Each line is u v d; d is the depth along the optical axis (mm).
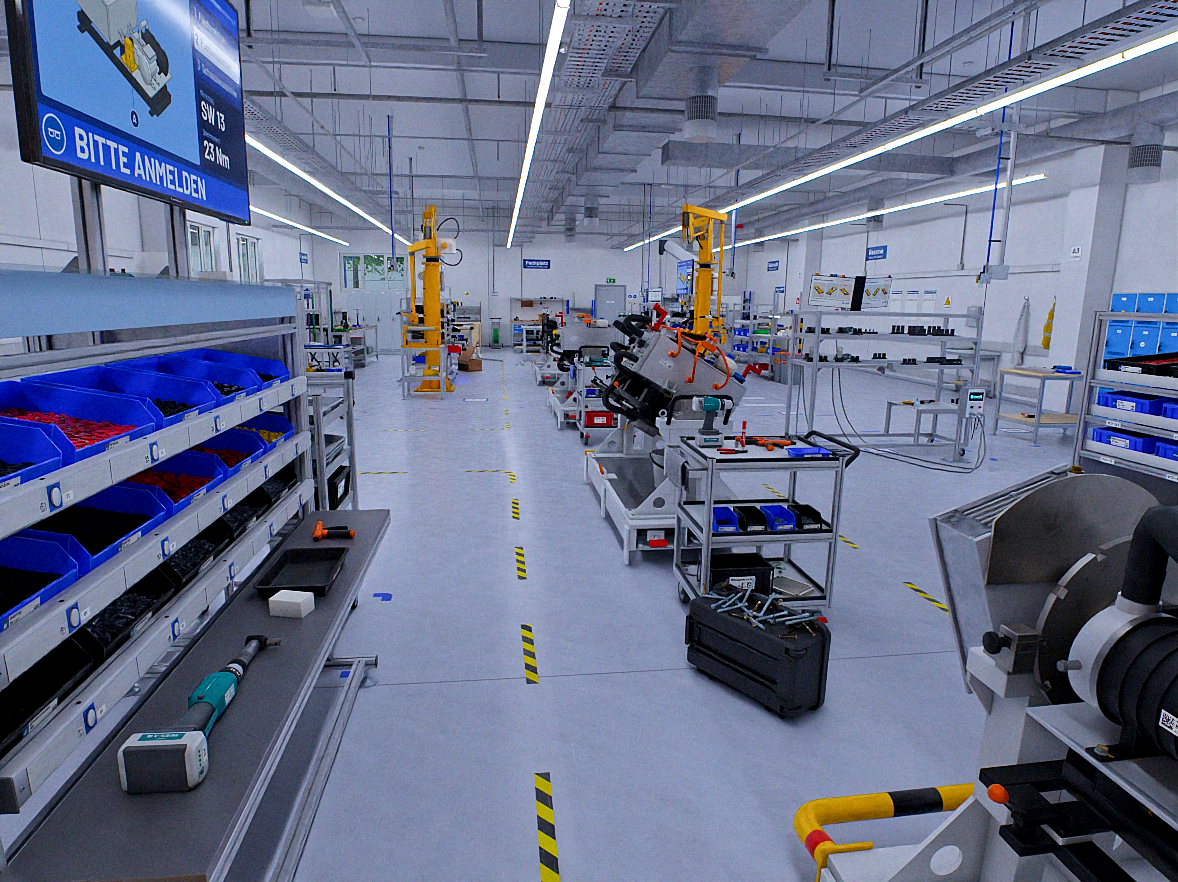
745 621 2629
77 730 1070
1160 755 931
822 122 7446
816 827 1740
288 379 2433
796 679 2459
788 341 20267
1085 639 983
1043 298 10784
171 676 1436
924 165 11493
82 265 1348
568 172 10046
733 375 4416
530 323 20789
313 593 1835
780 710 2519
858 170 11421
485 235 22448
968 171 11198
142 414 1450
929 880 1444
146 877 927
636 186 17411
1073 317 9675
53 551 1162
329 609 1772
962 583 1435
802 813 1809
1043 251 10759
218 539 1854
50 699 1091
